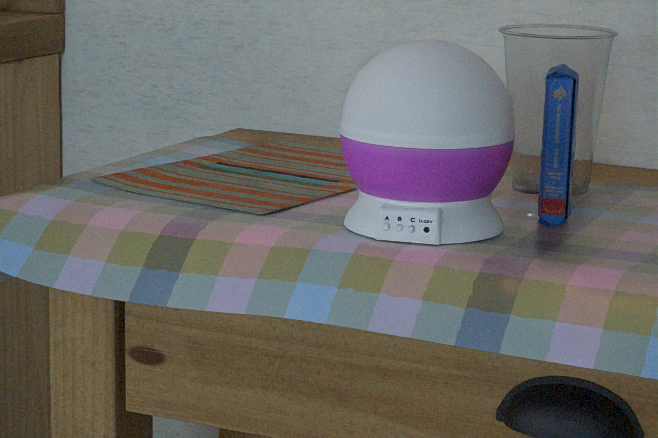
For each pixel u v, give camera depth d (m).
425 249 1.086
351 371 1.157
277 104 1.553
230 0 1.552
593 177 1.358
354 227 1.133
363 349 1.149
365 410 1.158
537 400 1.082
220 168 1.350
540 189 1.164
